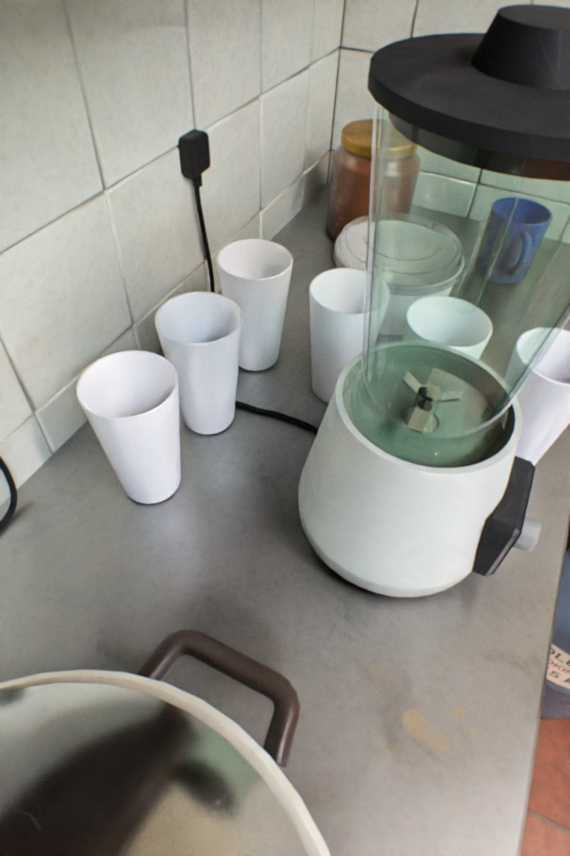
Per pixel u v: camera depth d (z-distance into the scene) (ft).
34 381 1.629
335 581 1.549
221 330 1.791
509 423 1.334
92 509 1.681
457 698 1.351
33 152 1.347
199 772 0.717
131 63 1.535
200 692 1.339
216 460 1.827
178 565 1.565
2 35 1.174
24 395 1.612
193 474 1.784
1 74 1.203
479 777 1.239
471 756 1.267
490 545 1.380
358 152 2.459
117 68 1.495
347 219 2.670
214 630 1.443
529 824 3.495
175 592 1.510
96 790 0.672
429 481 1.191
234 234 2.469
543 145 0.655
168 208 1.931
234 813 0.689
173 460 1.597
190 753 0.738
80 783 0.677
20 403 1.609
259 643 1.424
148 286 1.987
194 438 1.888
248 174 2.369
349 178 2.532
